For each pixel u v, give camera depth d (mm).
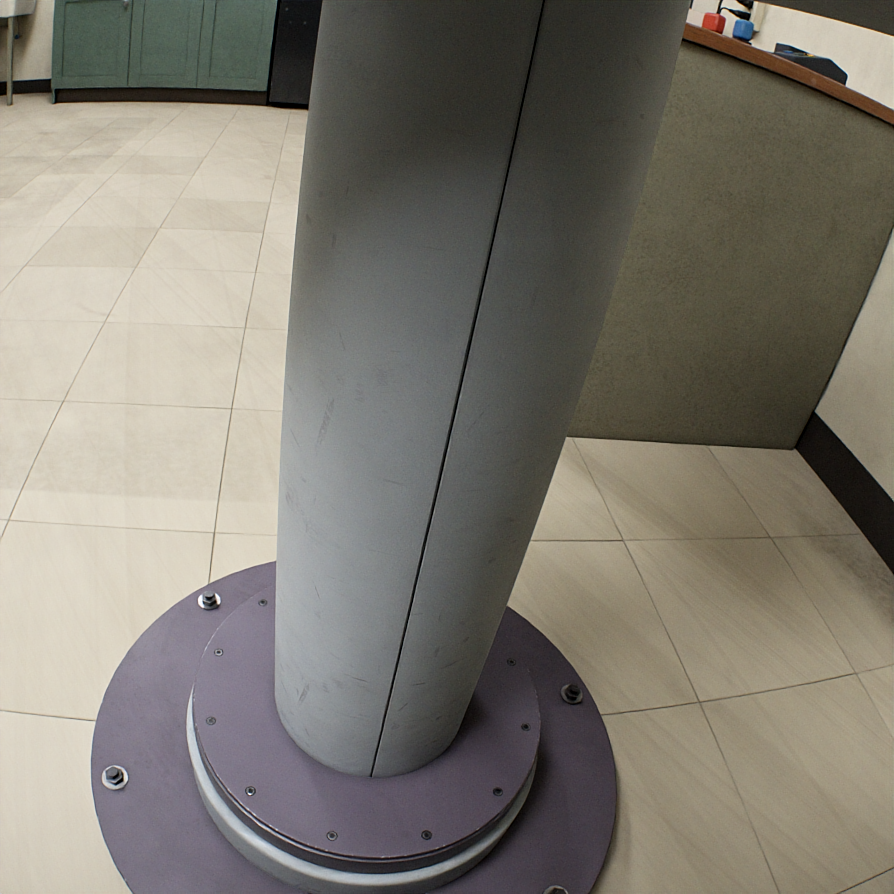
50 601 755
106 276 1507
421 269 277
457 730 556
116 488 941
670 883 588
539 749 665
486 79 229
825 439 1276
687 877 594
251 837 491
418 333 293
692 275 1078
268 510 963
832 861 606
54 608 748
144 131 2864
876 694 826
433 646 419
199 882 492
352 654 424
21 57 3600
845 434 1223
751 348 1185
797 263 1086
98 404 1096
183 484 975
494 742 564
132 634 746
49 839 522
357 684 442
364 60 243
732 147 945
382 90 244
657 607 926
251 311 1456
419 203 262
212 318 1405
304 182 304
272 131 3093
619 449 1245
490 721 582
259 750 521
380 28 233
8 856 493
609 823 600
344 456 343
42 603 749
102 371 1178
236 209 2017
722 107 904
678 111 904
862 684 842
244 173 2381
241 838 494
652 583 965
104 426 1051
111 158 2410
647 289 1084
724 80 877
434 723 489
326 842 465
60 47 3191
